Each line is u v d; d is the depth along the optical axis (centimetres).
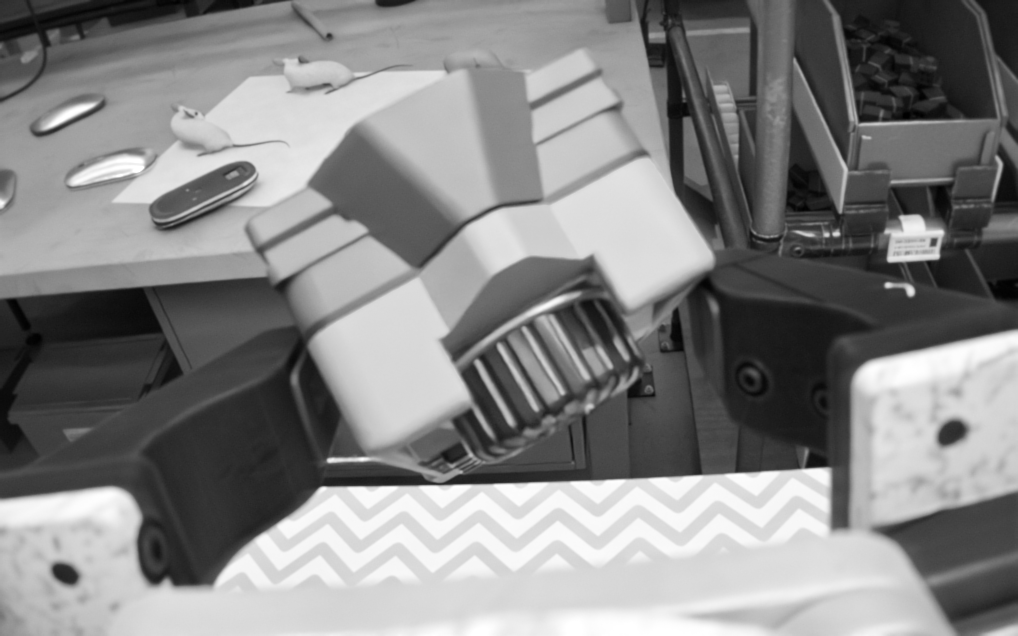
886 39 76.5
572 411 12.4
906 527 6.5
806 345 10.8
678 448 165.5
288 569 64.9
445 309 11.4
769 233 70.5
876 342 6.8
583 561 62.3
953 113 65.5
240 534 11.6
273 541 67.2
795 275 11.6
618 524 64.6
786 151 65.9
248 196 80.2
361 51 106.6
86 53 127.8
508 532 65.3
